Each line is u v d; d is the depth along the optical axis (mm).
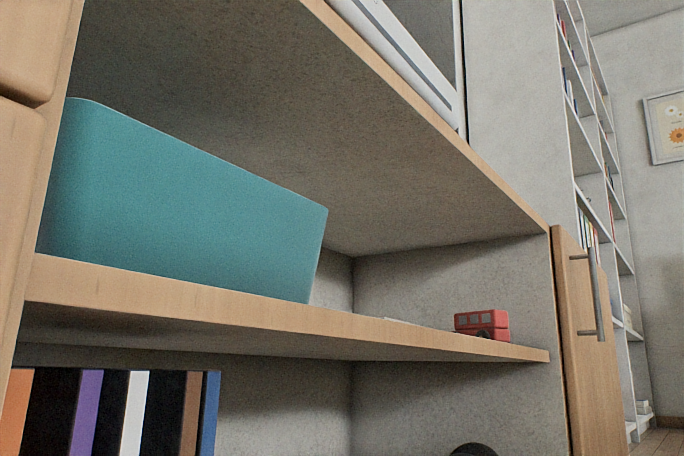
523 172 1664
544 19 1755
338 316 338
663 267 2889
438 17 1102
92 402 232
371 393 955
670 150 3005
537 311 818
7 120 151
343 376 967
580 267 938
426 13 1044
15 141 152
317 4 344
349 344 417
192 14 342
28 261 169
